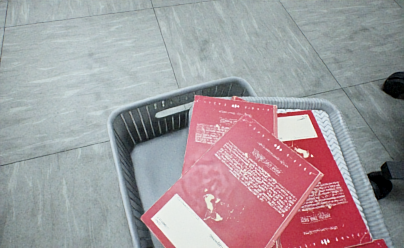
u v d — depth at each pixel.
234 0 0.814
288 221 0.269
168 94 0.435
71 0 0.761
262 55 0.695
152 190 0.486
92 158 0.513
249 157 0.304
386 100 0.642
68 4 0.751
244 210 0.274
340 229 0.296
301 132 0.359
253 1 0.818
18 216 0.450
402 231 0.480
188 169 0.308
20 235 0.435
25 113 0.555
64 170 0.497
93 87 0.603
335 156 0.390
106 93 0.596
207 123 0.340
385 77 0.683
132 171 0.485
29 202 0.463
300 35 0.748
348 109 0.619
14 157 0.504
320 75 0.671
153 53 0.672
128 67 0.641
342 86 0.656
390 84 0.632
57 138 0.530
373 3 0.857
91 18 0.726
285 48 0.715
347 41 0.748
